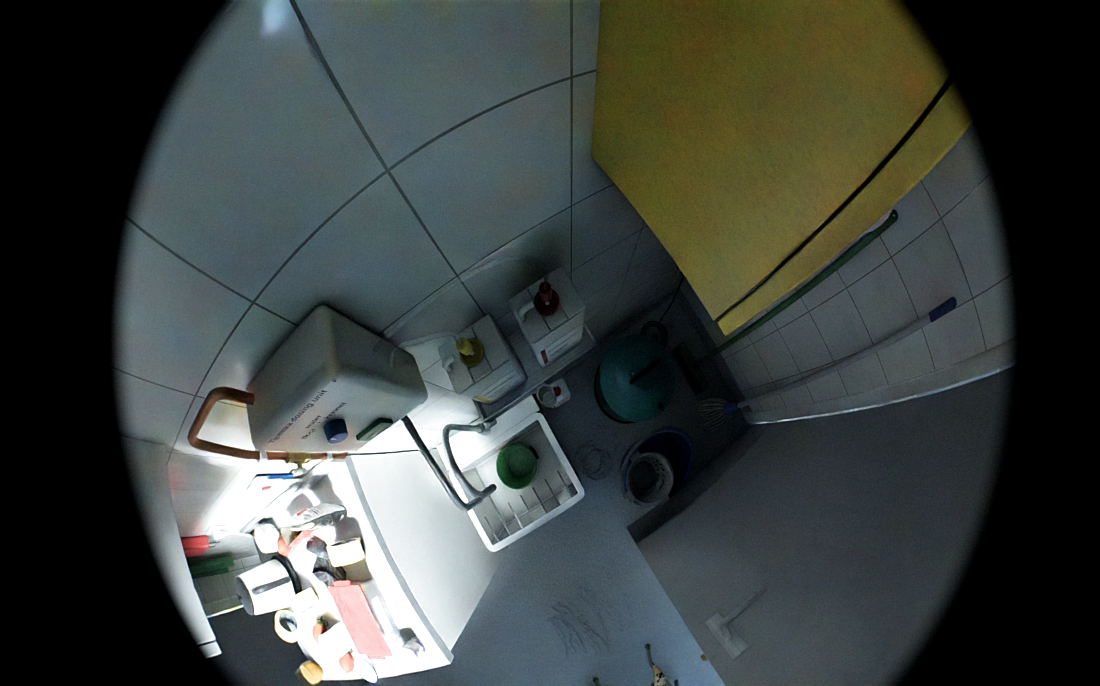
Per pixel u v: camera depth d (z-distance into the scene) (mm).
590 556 1331
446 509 1014
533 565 1322
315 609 481
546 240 466
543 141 290
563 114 270
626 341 1205
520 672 1128
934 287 296
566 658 1159
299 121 116
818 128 95
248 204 123
